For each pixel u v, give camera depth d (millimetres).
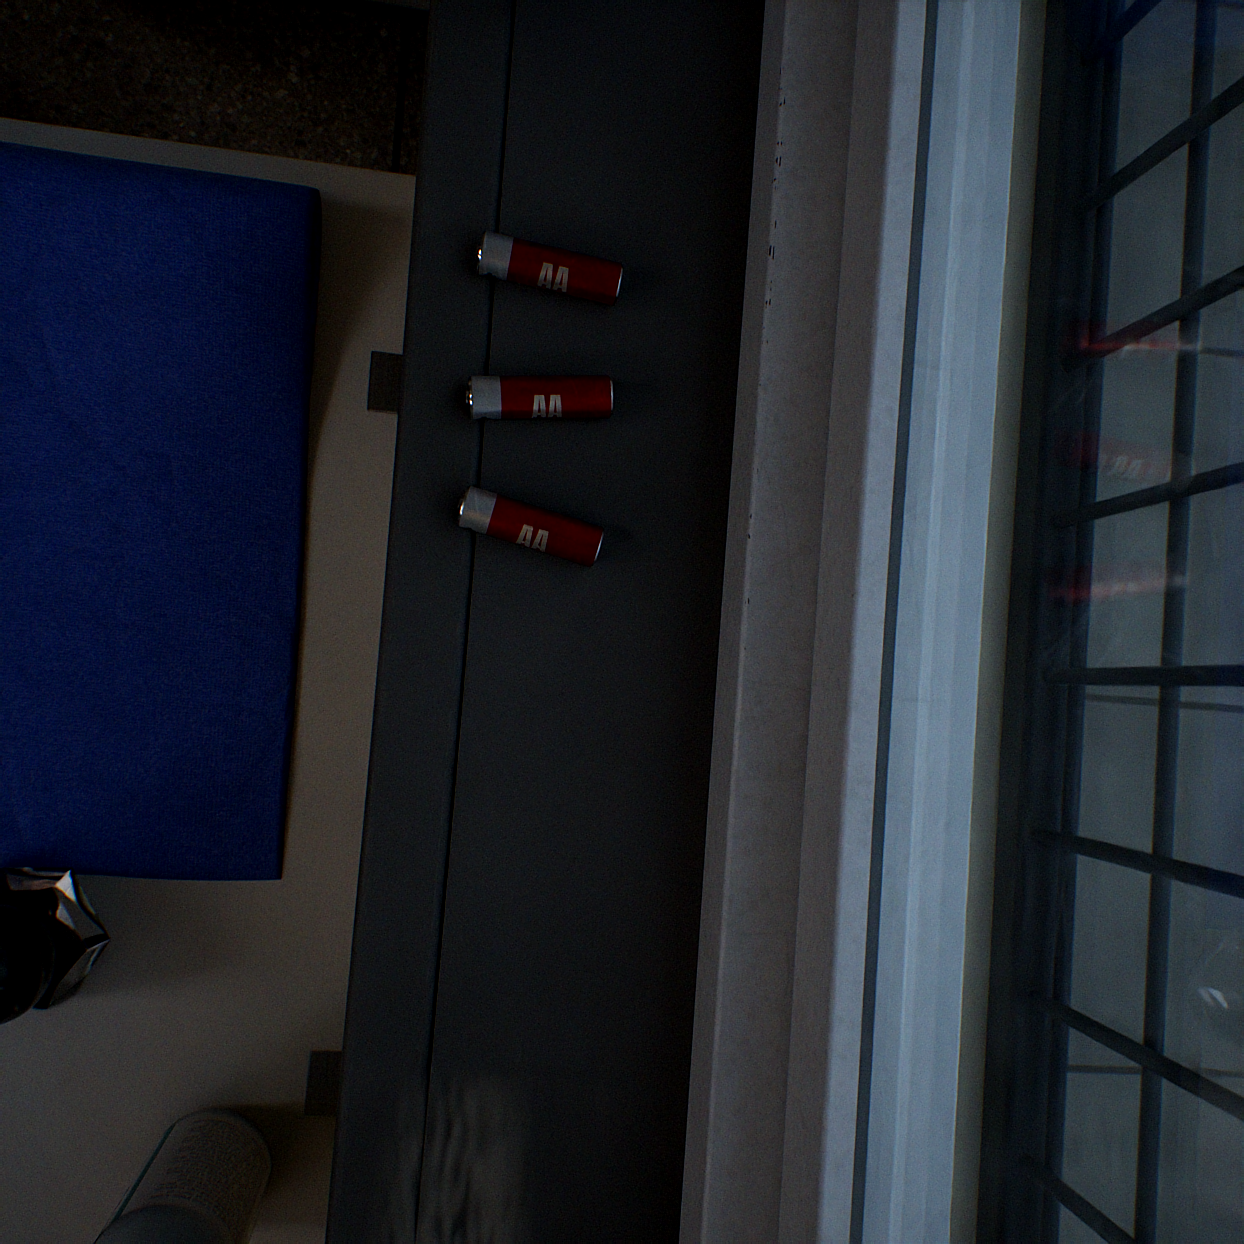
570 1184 430
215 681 599
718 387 450
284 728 604
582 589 439
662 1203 435
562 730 436
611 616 440
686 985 439
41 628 588
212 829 597
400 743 427
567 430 441
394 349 622
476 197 439
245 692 601
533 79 444
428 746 428
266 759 602
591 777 437
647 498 444
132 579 595
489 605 434
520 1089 429
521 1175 428
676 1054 438
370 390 618
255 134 1460
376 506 618
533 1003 431
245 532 604
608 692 439
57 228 560
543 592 437
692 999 439
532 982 431
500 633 434
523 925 431
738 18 457
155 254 567
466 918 428
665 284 449
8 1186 579
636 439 445
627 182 448
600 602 440
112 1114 587
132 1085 589
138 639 594
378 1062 422
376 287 622
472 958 428
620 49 449
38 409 588
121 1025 589
